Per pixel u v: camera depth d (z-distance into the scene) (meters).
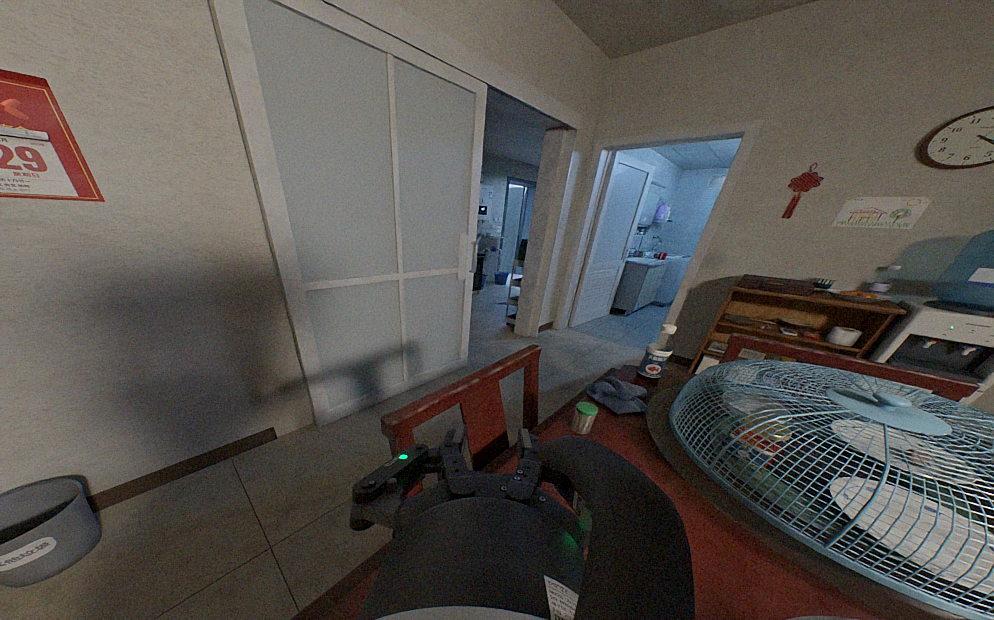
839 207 1.614
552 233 2.352
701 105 1.847
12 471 0.870
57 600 0.802
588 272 2.858
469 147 1.488
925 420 0.460
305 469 1.246
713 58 1.753
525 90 1.557
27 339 0.798
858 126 1.497
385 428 0.467
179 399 1.087
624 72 2.047
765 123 1.697
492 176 4.286
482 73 1.347
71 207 0.767
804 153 1.637
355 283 1.328
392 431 0.465
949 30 1.274
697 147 2.977
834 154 1.572
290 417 1.423
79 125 0.730
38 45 0.656
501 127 2.913
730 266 1.992
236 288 1.078
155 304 0.946
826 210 1.647
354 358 1.492
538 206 2.316
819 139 1.589
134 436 1.037
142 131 0.799
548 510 0.140
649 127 2.049
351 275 1.315
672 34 1.773
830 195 1.622
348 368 1.490
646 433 0.655
